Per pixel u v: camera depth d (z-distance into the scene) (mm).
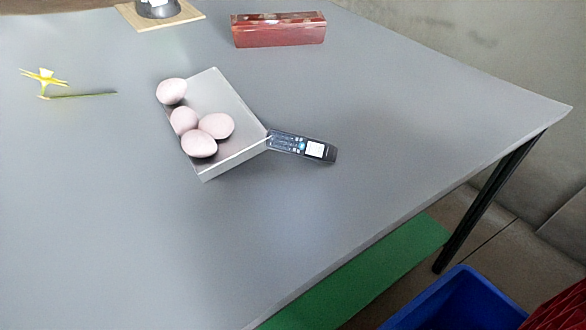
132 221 616
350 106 885
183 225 611
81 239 589
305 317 1121
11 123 803
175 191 668
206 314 502
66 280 538
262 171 711
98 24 1191
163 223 614
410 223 1395
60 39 1101
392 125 830
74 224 611
